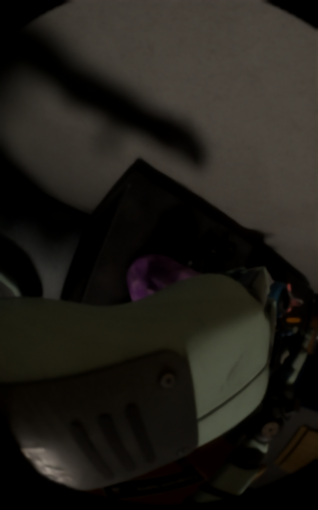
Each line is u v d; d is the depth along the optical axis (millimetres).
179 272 227
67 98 239
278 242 514
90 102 245
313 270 603
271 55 105
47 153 449
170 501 294
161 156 348
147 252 322
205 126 243
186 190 441
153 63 161
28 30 87
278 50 95
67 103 252
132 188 313
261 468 528
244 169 300
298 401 173
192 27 103
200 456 726
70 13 80
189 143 290
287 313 533
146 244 322
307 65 93
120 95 223
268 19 65
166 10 86
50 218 951
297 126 174
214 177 356
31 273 890
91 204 789
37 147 425
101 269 287
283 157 235
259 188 331
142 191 321
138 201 318
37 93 225
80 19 93
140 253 317
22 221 873
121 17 97
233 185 356
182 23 100
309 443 779
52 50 136
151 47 138
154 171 407
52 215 956
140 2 76
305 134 178
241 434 1521
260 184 319
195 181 392
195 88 185
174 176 401
